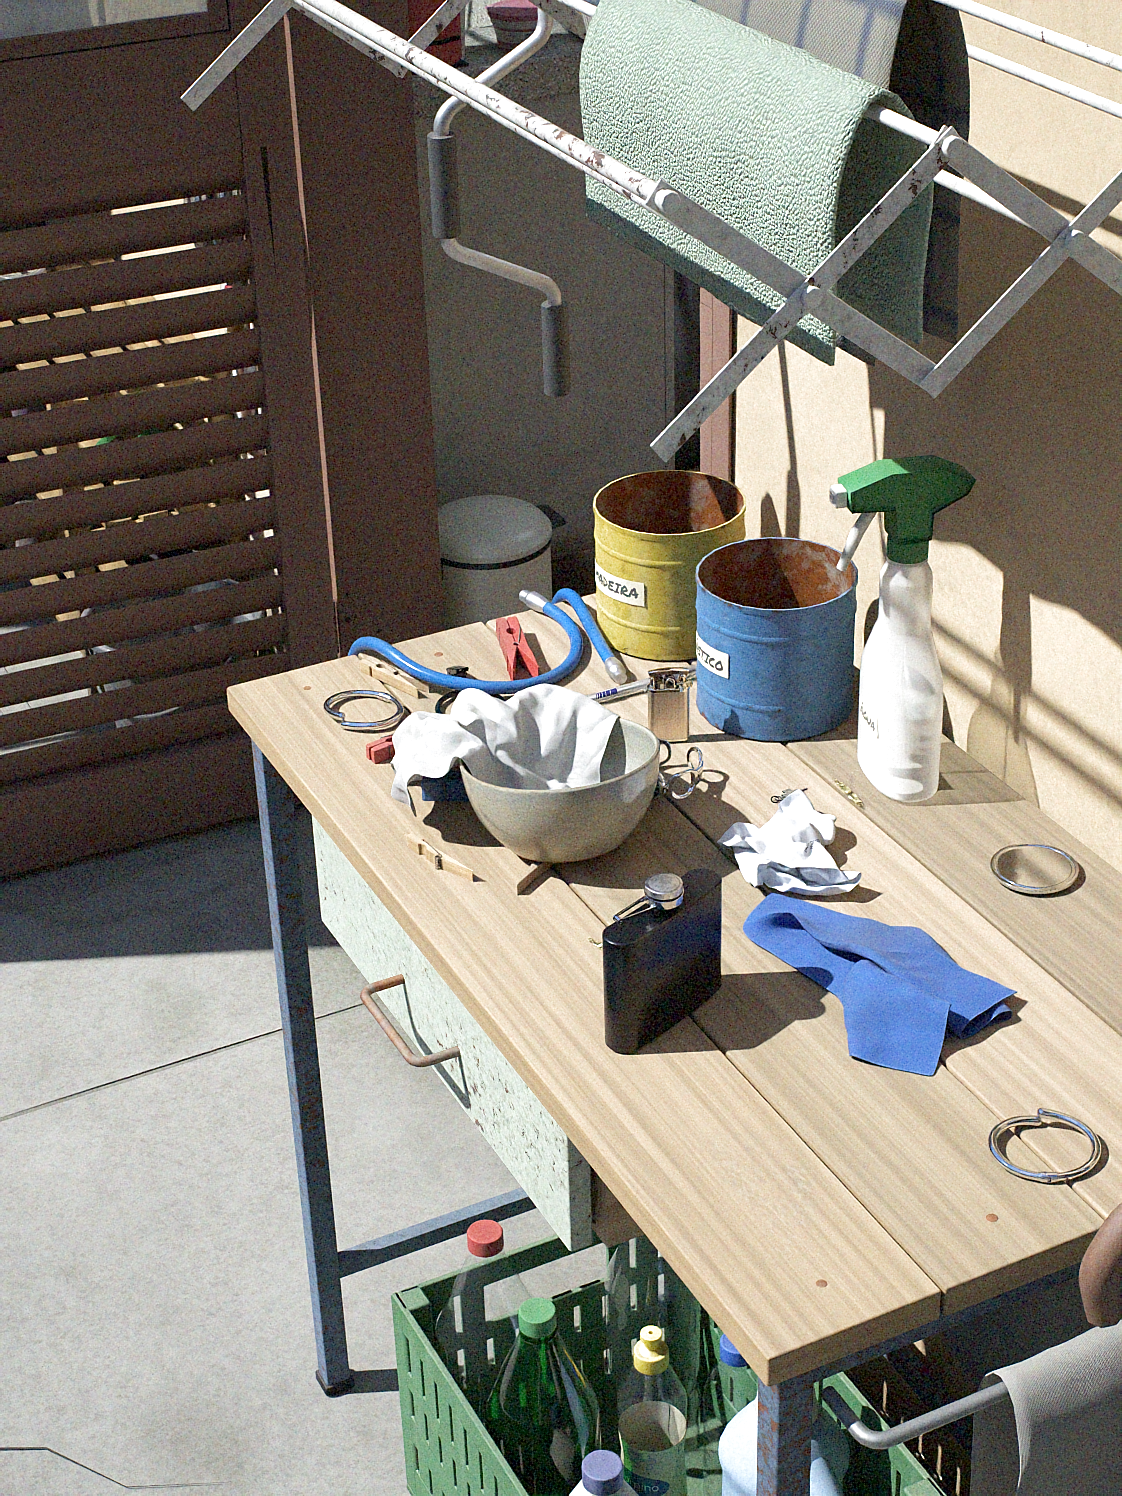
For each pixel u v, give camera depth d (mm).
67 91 2857
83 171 2907
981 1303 1505
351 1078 2935
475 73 3396
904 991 1666
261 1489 2395
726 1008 1703
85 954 3167
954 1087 1623
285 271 3066
